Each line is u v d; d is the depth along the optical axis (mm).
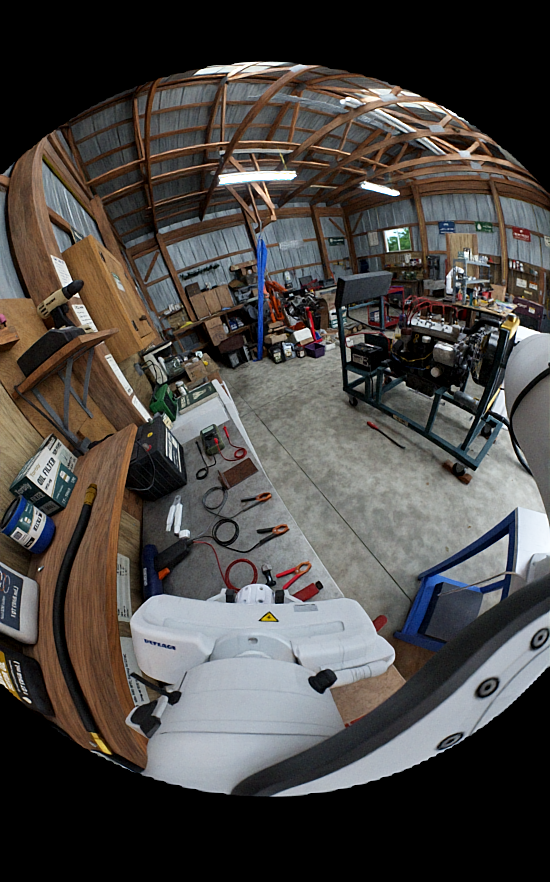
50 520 214
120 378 725
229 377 3728
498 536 309
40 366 278
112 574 163
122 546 452
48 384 408
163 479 654
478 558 694
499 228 1162
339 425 1921
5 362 243
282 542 465
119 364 1059
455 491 1059
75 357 460
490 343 702
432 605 551
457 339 925
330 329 4014
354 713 127
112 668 74
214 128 941
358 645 85
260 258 2773
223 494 635
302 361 3354
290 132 1079
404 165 1340
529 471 806
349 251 5195
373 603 791
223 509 589
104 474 301
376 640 94
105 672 68
